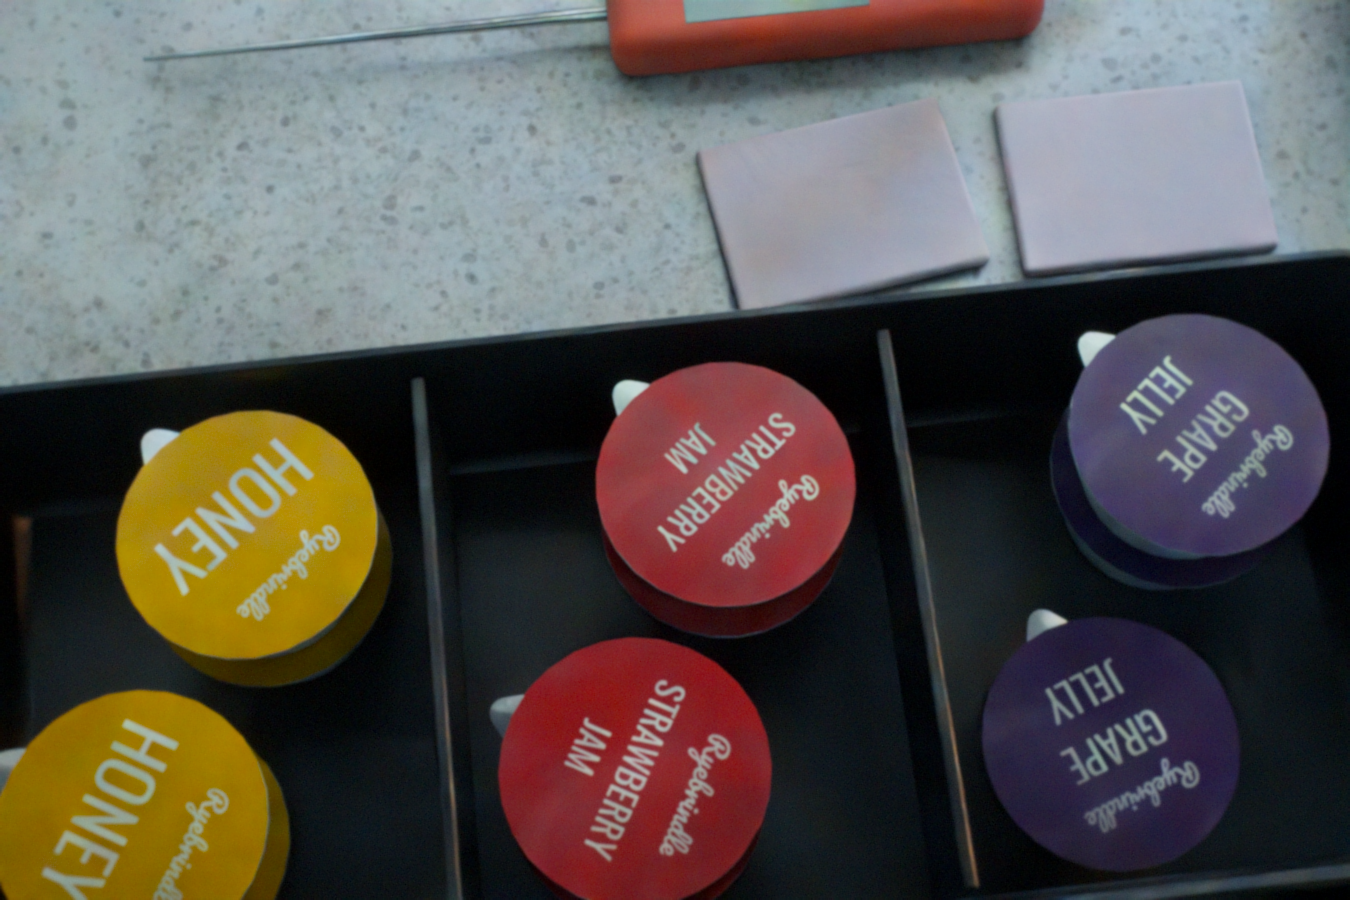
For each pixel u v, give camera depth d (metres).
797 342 0.425
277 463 0.412
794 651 0.443
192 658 0.420
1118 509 0.406
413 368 0.418
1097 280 0.416
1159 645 0.419
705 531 0.405
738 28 0.482
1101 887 0.373
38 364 0.472
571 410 0.444
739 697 0.393
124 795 0.388
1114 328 0.435
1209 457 0.409
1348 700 0.437
